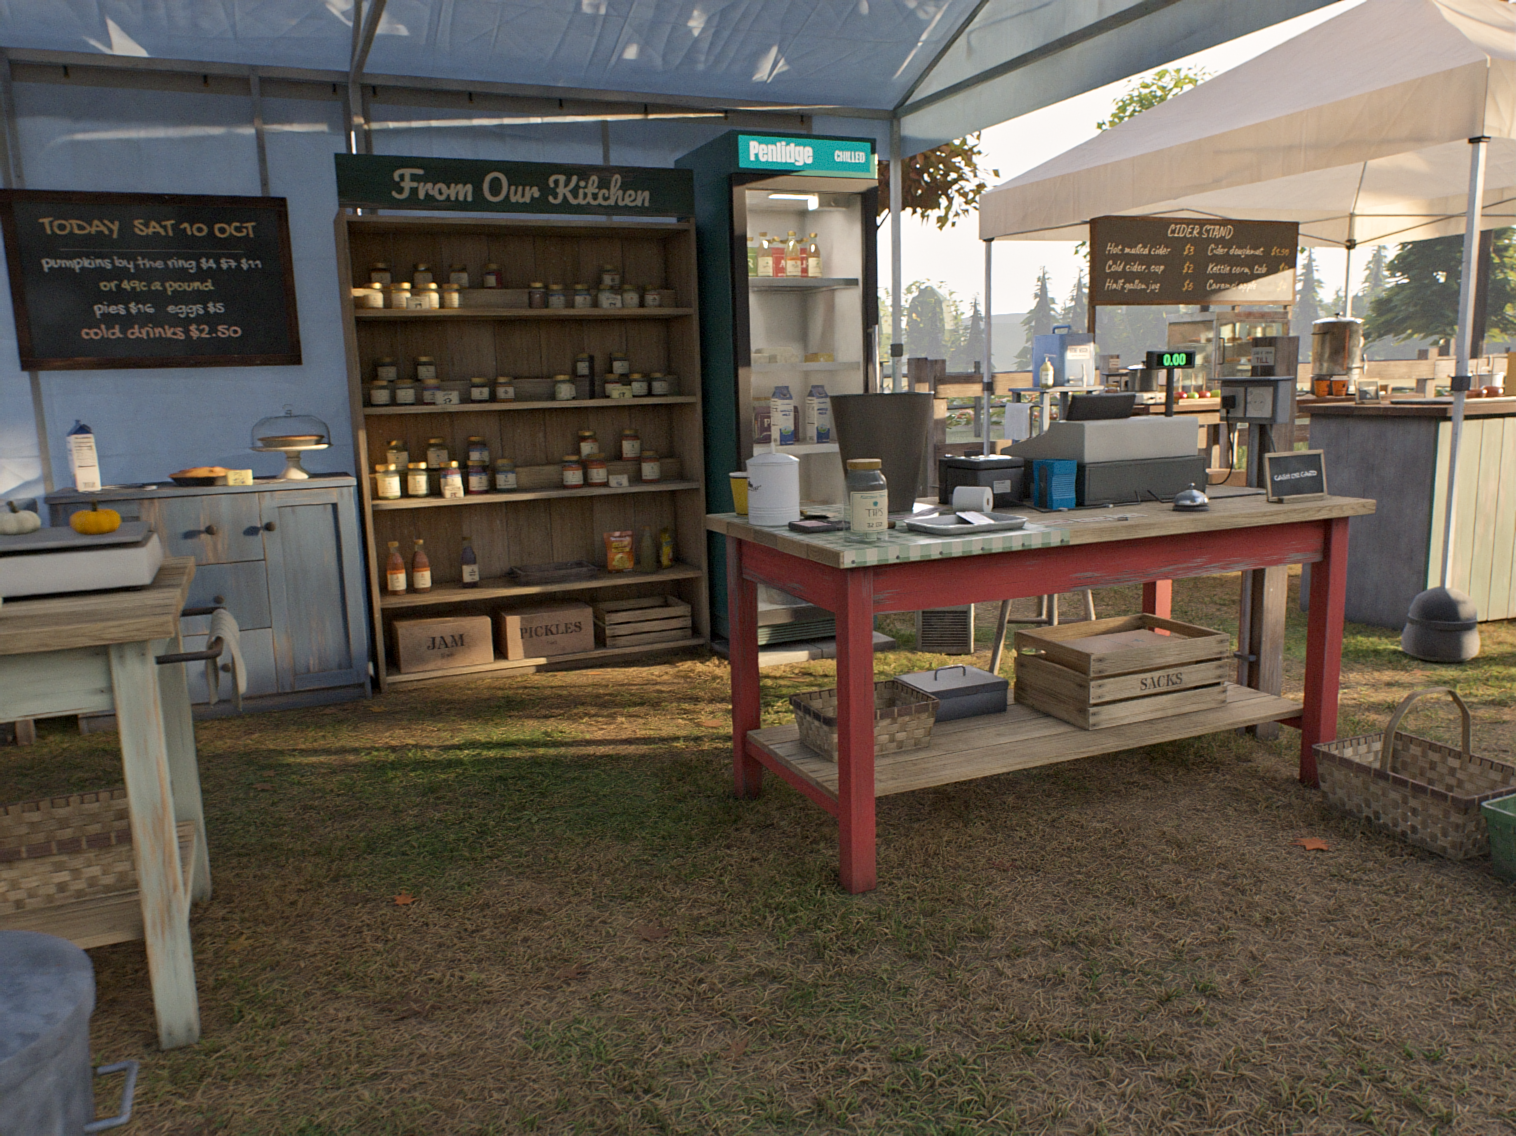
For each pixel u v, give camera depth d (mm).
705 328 4525
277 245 4151
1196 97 6007
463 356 4446
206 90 4027
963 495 2766
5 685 1805
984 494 2743
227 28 3880
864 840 2464
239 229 4095
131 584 2054
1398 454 4587
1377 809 2719
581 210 4229
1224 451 7613
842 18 4363
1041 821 2832
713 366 4485
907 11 4403
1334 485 4875
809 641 4660
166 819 1907
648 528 4603
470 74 4352
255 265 4133
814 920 2321
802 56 4574
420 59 4219
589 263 4585
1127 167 5471
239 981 2165
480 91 4356
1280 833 2722
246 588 3896
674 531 4898
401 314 4040
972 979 2110
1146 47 3705
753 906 2413
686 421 4646
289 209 4188
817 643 4621
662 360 4764
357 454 4176
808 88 4820
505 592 4333
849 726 2409
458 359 4440
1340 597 2930
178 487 3836
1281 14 3224
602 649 4541
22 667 1811
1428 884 2431
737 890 2492
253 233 4115
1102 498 2914
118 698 1852
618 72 4478
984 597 2520
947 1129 1682
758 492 2701
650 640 4622
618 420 4728
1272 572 3297
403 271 4314
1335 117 4422
